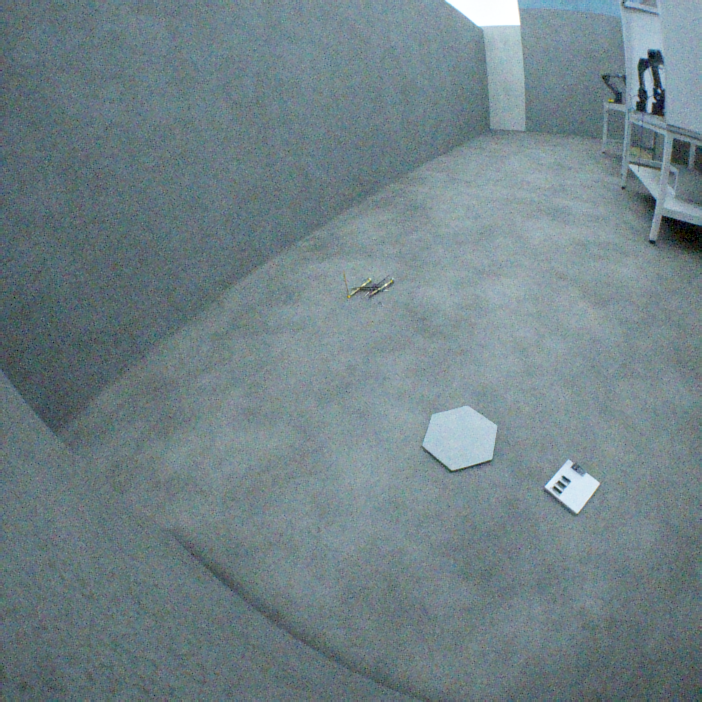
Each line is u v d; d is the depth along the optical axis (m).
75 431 0.939
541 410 0.808
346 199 2.414
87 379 1.058
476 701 0.301
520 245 1.593
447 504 0.657
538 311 1.146
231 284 1.671
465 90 4.510
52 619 0.066
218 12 1.094
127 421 0.969
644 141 4.204
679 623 0.260
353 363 1.075
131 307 1.203
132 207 1.112
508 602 0.457
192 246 1.416
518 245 1.596
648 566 0.407
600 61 4.298
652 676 0.195
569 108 5.280
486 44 5.285
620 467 0.617
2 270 0.688
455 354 1.038
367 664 0.400
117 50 0.798
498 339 1.062
